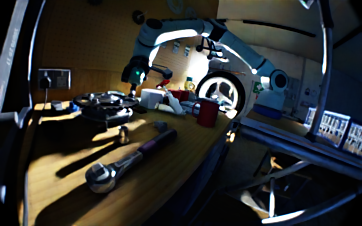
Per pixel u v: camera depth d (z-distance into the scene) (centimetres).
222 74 120.9
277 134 28.7
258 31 189.1
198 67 142.0
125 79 29.1
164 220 65.2
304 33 110.8
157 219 62.3
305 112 202.2
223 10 161.0
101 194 11.3
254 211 63.8
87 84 47.5
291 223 19.6
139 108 50.8
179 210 56.8
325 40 15.8
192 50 119.0
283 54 220.6
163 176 18.1
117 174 14.1
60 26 25.9
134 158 18.3
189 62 117.9
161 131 34.2
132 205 11.4
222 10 161.9
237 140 241.6
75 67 38.6
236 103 116.4
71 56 35.4
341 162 12.7
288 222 20.8
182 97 78.7
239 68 294.9
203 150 29.0
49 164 11.0
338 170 12.7
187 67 117.5
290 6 82.2
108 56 50.9
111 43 49.5
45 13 18.2
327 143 20.0
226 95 324.5
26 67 18.4
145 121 40.2
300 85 204.1
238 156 176.9
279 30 150.4
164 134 27.3
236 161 161.9
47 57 26.3
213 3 126.1
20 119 14.6
